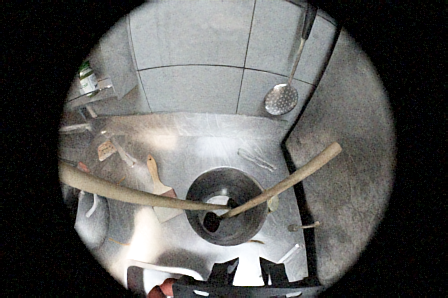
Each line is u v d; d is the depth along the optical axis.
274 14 0.153
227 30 0.193
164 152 0.377
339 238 0.153
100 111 0.321
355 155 0.158
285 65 0.255
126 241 0.194
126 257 0.168
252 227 0.165
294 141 0.382
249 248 0.231
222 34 0.200
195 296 0.062
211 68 0.269
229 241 0.152
